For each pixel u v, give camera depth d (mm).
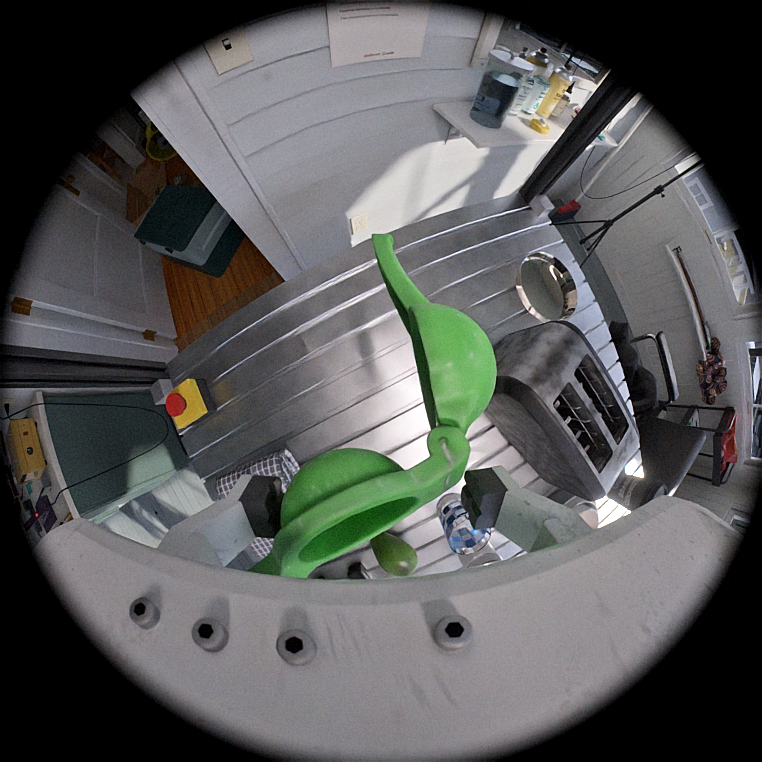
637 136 507
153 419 1053
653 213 757
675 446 602
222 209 969
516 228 440
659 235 803
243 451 422
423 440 434
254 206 542
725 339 609
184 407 350
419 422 434
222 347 430
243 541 68
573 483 303
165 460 1018
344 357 429
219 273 1234
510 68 218
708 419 857
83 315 571
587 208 1208
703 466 927
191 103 181
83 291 570
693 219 521
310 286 426
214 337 419
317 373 427
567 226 1362
